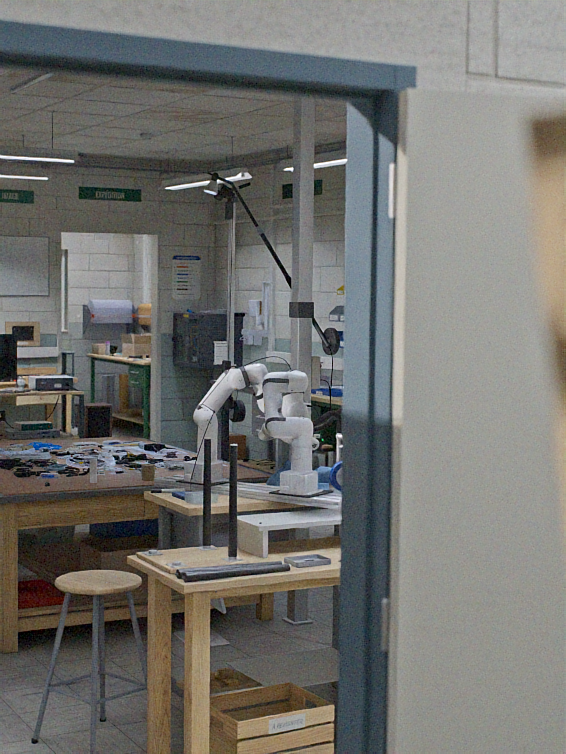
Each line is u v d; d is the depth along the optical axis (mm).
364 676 2381
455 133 2258
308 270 6411
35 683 5490
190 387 12395
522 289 2321
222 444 7520
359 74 2229
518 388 2332
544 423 2354
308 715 4528
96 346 15093
